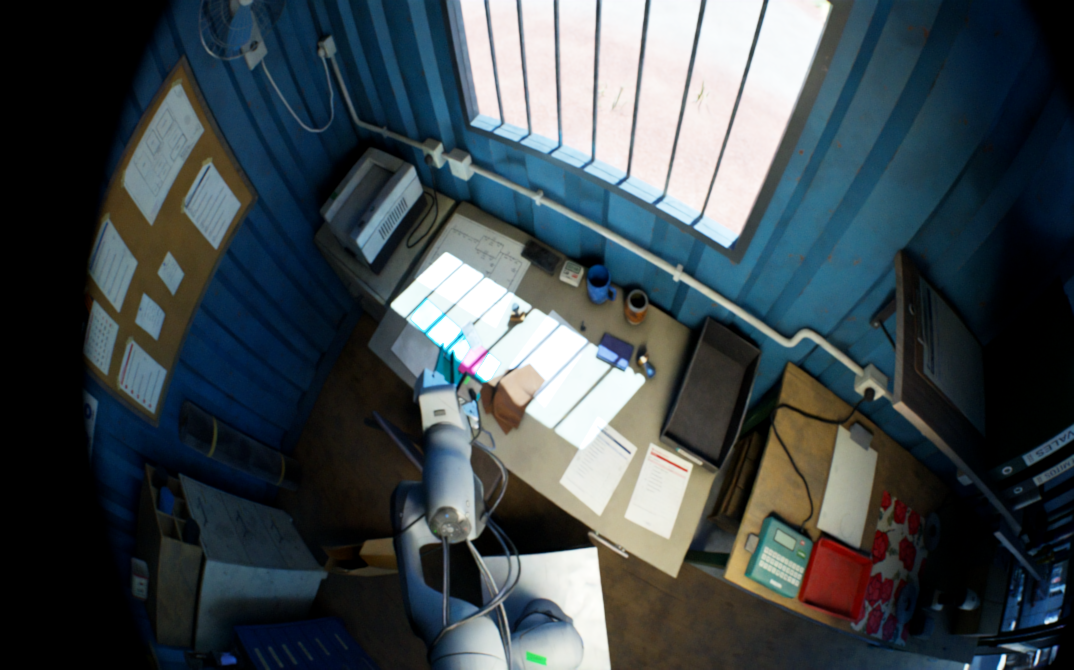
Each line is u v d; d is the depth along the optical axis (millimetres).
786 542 827
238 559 801
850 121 503
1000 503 367
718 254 941
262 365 1349
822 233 726
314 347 1745
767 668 1441
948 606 726
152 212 403
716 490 1604
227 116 664
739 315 1025
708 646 1506
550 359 1201
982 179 339
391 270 1337
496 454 1087
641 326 1257
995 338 455
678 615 1569
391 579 1534
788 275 888
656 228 1014
